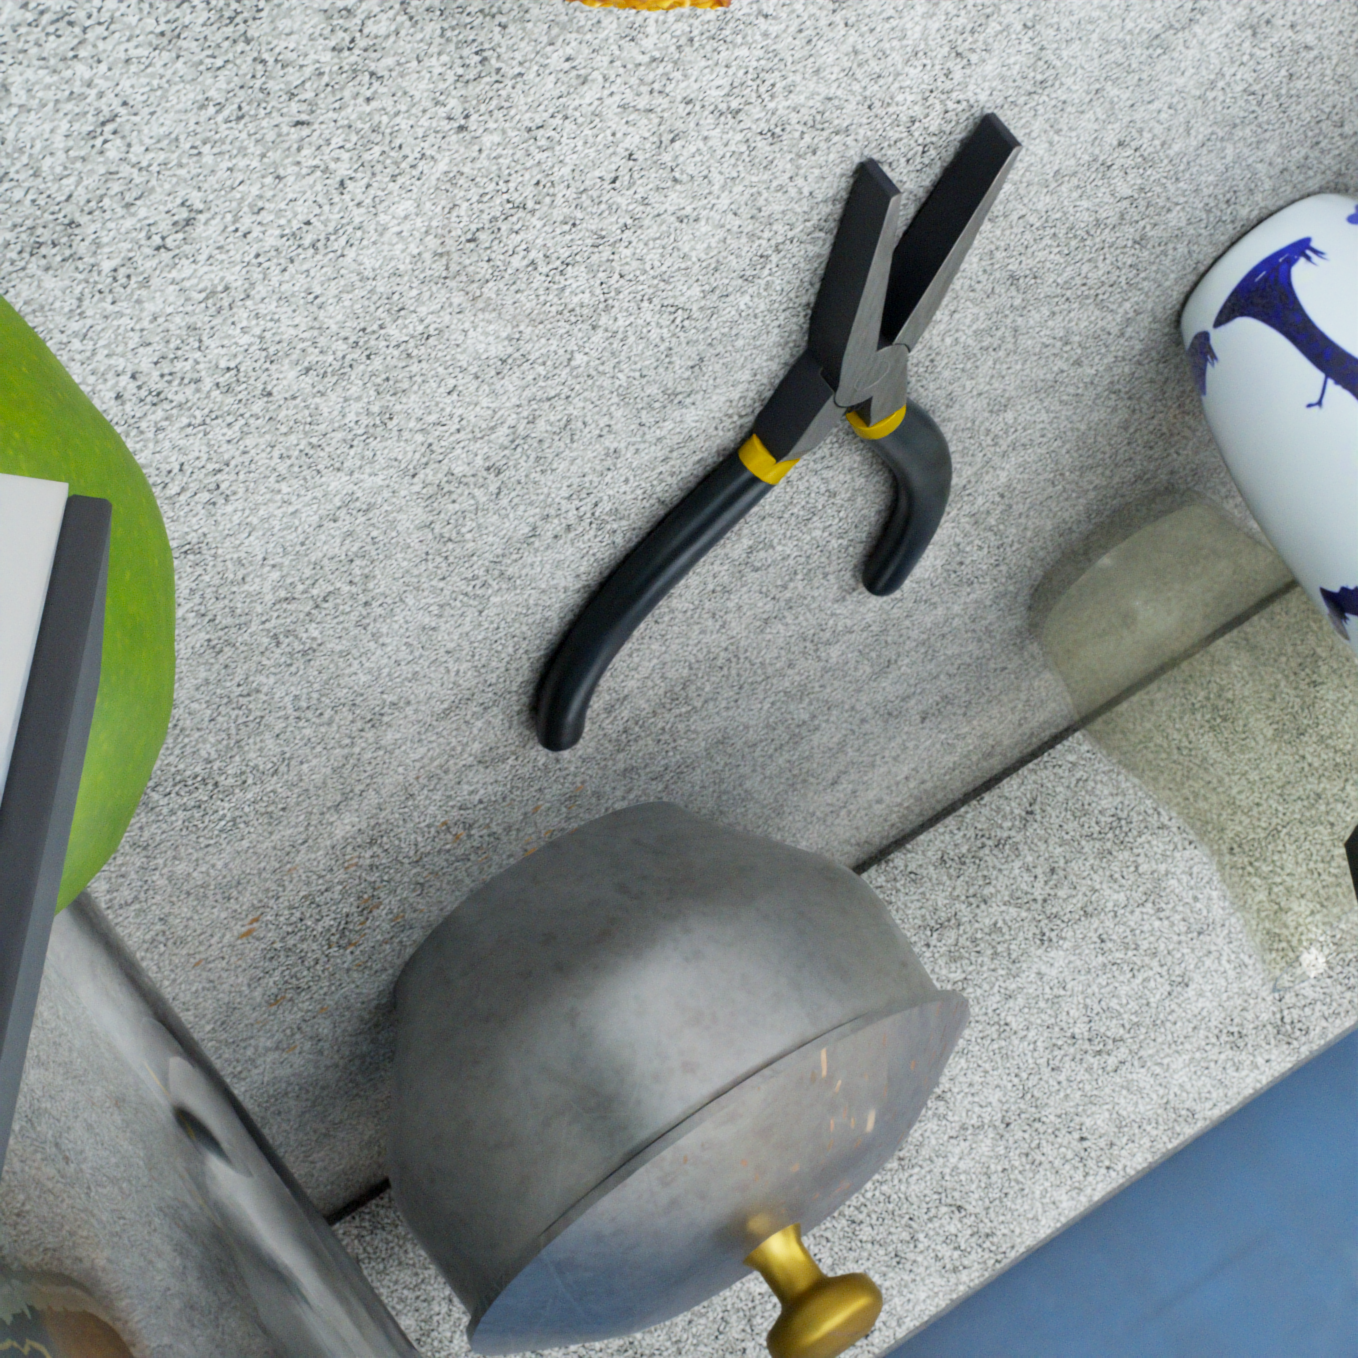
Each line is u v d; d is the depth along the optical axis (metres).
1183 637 0.594
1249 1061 0.566
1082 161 0.358
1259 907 0.578
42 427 0.190
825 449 0.386
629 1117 0.419
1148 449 0.473
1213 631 0.606
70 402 0.197
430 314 0.291
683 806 0.483
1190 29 0.345
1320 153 0.406
